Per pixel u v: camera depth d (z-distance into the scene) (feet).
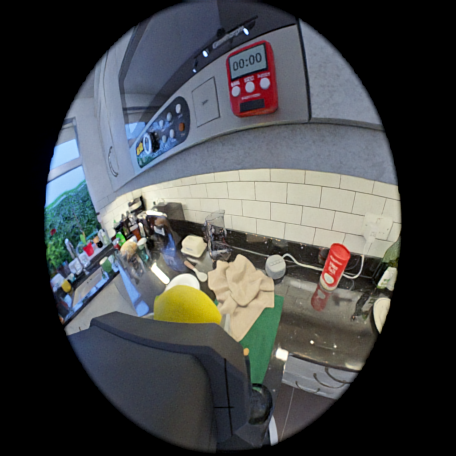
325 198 1.183
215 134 0.550
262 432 0.407
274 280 1.630
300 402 1.477
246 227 2.113
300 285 1.426
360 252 1.036
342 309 0.922
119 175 1.948
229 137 0.588
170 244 2.750
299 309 1.180
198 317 0.325
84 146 2.136
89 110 1.944
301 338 0.922
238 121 0.463
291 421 1.220
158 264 2.395
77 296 1.874
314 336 0.876
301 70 0.241
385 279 0.665
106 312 2.069
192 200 2.635
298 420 1.175
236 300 1.398
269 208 1.729
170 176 1.005
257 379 0.760
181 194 2.778
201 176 2.216
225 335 0.178
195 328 0.177
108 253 3.191
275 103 0.314
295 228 1.595
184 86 0.502
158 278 2.064
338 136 0.301
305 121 0.346
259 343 1.032
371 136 0.208
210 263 2.199
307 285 1.384
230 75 0.333
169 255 2.593
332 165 0.361
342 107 0.216
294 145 0.432
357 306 0.835
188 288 0.410
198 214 2.706
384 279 0.676
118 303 2.402
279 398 1.742
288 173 1.370
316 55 0.186
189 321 0.308
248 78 0.312
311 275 1.477
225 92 0.427
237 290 1.510
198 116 0.547
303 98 0.286
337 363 0.571
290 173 1.355
